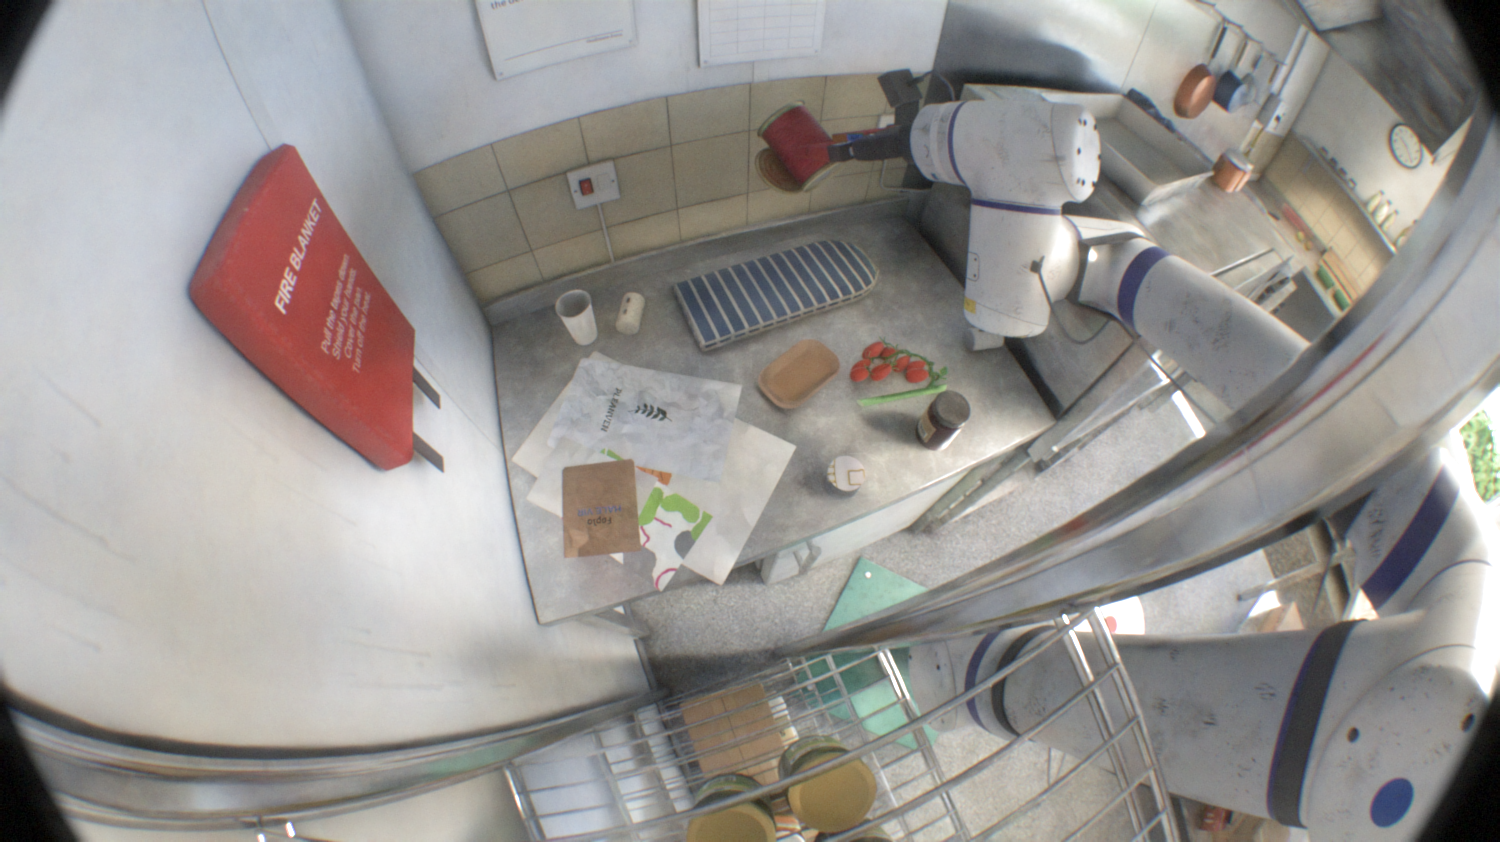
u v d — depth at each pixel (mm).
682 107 747
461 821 265
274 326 227
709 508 788
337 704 213
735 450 840
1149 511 103
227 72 176
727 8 609
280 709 159
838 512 788
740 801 125
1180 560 93
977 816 1135
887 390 907
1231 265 596
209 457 175
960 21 724
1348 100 830
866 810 273
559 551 743
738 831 266
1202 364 317
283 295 241
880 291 1033
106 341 93
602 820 527
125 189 96
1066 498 1723
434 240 717
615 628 1098
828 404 890
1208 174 657
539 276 938
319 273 294
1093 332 747
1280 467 60
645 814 706
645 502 787
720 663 1440
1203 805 821
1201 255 592
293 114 293
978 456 840
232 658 141
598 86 660
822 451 843
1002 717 411
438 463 491
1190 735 174
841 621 1502
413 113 554
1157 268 368
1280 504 60
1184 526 89
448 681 372
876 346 913
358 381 335
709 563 742
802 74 764
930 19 714
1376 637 75
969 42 772
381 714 254
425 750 246
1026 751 1241
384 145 534
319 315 288
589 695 768
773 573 1334
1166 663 238
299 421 286
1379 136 710
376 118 506
